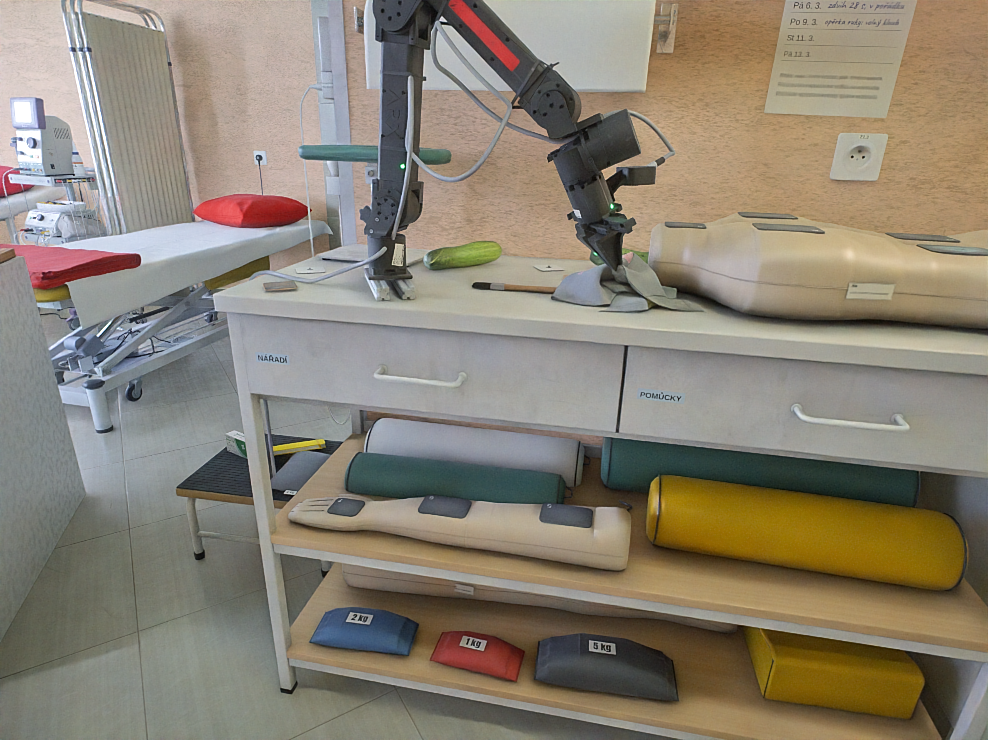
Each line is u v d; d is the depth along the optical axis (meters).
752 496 1.030
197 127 3.746
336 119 1.252
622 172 0.857
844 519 0.986
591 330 0.817
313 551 1.090
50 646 1.337
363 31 1.111
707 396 0.841
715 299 0.913
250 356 0.962
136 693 1.231
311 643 1.217
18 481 1.485
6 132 4.009
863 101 1.066
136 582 1.534
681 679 1.158
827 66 1.057
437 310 0.855
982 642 0.900
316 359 0.940
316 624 1.264
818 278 0.790
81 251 2.358
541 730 1.178
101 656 1.315
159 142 3.557
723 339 0.787
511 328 0.837
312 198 3.769
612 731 1.180
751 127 1.114
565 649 1.139
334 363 0.937
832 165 1.108
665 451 1.186
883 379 0.788
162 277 2.440
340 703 1.222
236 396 2.635
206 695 1.231
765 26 1.054
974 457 0.801
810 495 1.038
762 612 0.953
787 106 1.090
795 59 1.063
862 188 1.115
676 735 1.082
